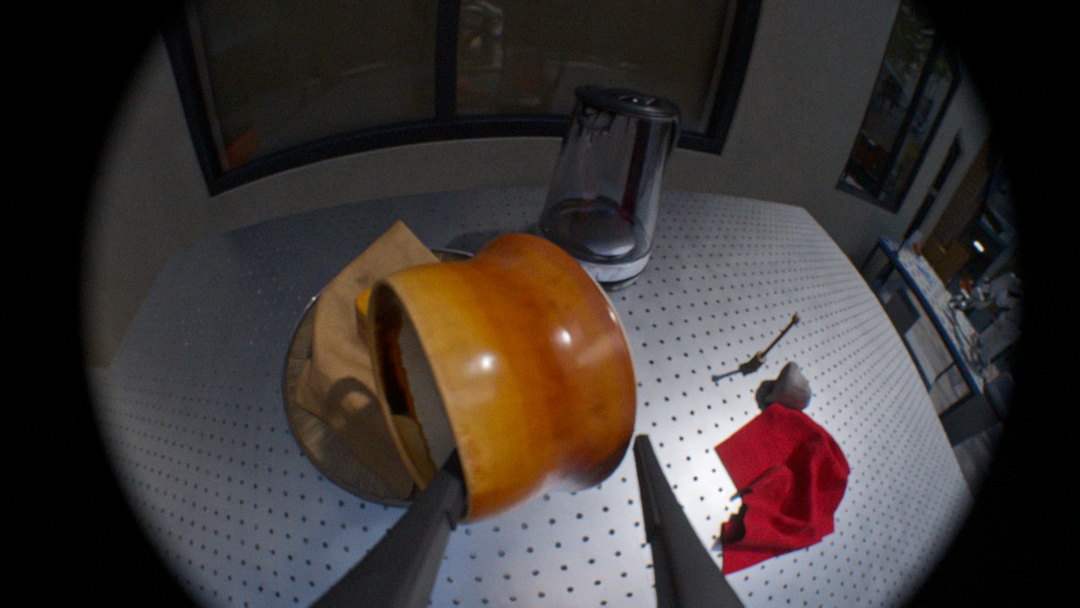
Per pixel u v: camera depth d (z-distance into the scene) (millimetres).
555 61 693
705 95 818
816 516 192
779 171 887
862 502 216
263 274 388
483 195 573
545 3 559
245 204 553
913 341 1448
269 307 350
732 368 377
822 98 656
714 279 490
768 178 905
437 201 549
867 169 2820
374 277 279
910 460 237
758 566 194
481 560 209
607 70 733
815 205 1056
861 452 274
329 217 498
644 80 767
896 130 2052
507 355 84
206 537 111
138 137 217
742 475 275
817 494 222
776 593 162
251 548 135
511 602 181
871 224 1306
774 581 174
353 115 655
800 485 239
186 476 143
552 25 611
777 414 309
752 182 908
